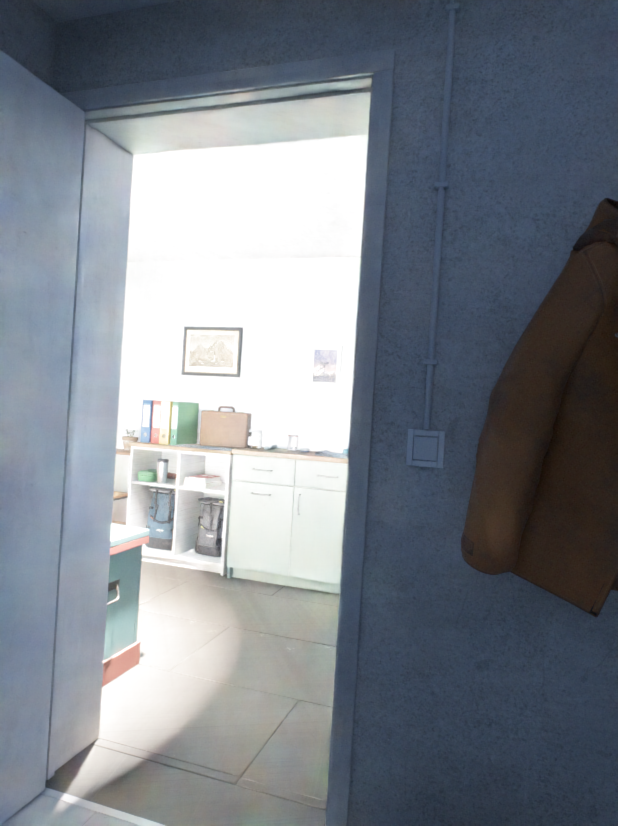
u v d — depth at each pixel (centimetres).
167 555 429.0
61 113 167.6
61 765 190.7
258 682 257.5
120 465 490.9
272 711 233.6
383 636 146.9
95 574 201.1
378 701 147.1
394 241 147.4
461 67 142.9
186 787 184.2
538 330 119.8
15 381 157.8
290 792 184.9
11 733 163.8
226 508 414.6
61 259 171.0
